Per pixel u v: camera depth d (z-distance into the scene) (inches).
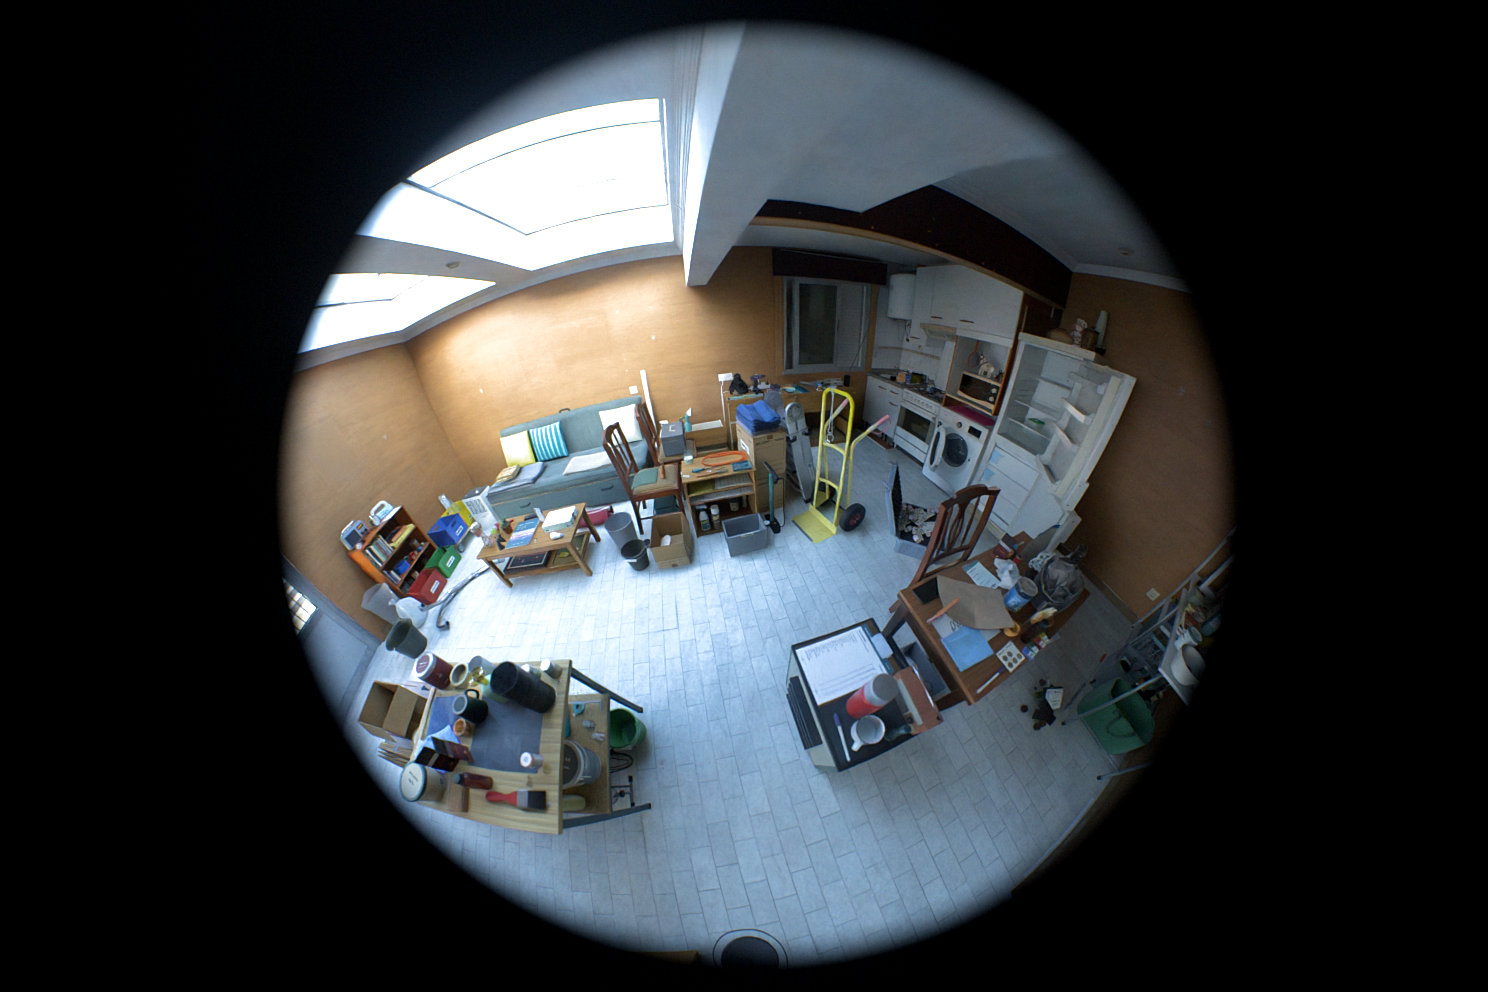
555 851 18.99
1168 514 30.48
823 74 5.06
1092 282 36.12
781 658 54.98
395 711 16.54
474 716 18.03
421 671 18.14
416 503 70.51
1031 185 18.58
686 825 27.52
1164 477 31.17
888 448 132.32
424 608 48.56
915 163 14.99
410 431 68.37
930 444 106.48
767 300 103.89
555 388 100.62
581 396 106.67
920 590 34.82
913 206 30.50
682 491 101.31
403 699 18.97
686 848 24.11
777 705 46.48
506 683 20.06
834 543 82.88
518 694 18.69
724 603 67.52
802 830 26.80
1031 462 61.47
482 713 19.16
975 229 33.47
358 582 38.07
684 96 12.72
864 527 87.79
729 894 17.81
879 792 30.51
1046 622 22.63
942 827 22.59
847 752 22.89
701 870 21.08
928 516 76.65
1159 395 28.91
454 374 78.52
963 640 27.74
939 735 36.66
